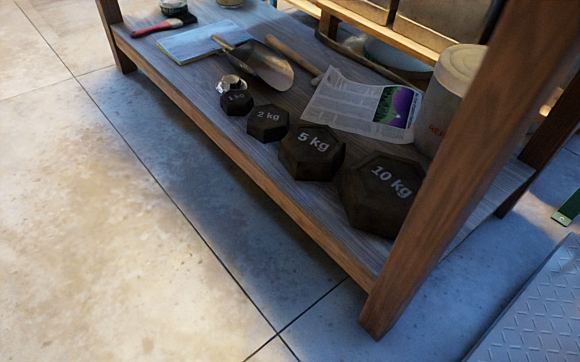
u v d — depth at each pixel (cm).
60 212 91.8
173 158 105.8
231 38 114.6
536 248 89.6
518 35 29.0
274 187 79.0
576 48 28.3
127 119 116.7
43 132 111.2
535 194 101.4
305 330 74.5
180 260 84.1
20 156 104.2
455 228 45.7
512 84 31.0
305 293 79.8
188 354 70.7
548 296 70.8
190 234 88.8
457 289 81.7
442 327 75.9
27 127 112.5
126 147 108.1
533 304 69.6
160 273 81.8
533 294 71.0
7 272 80.7
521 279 83.8
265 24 124.3
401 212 63.4
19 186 96.9
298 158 73.5
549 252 89.0
